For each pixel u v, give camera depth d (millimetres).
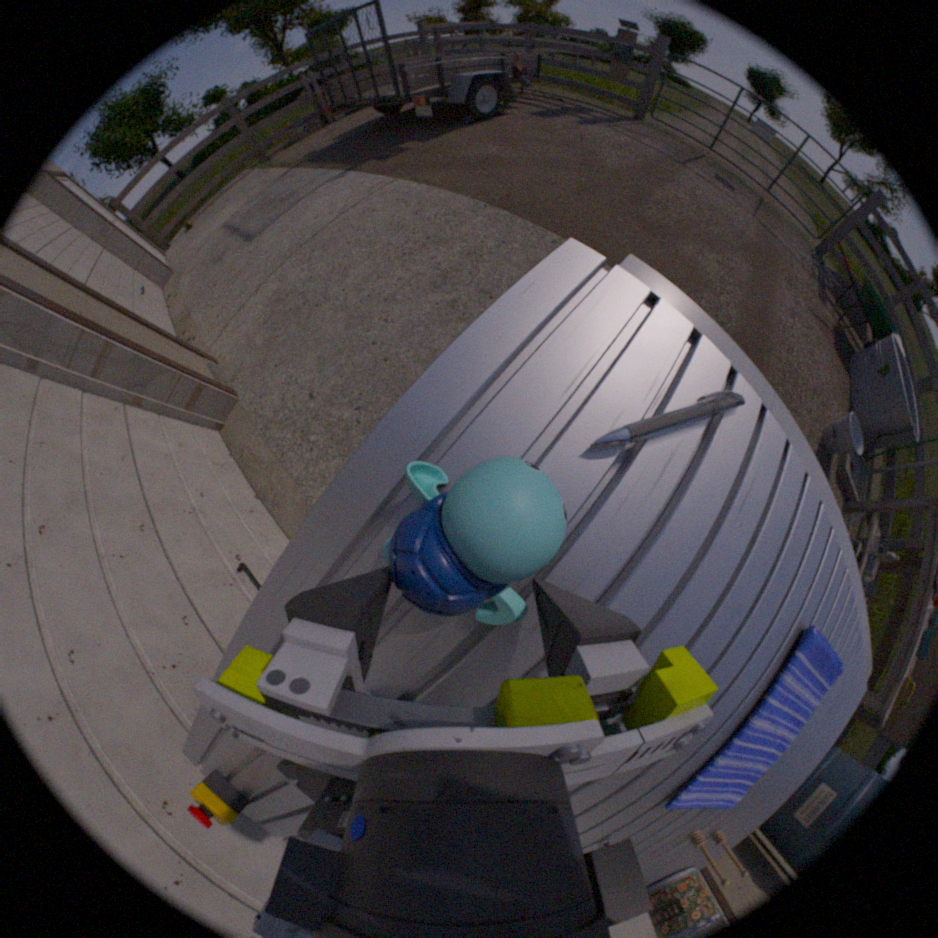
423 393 158
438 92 938
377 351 1072
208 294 1279
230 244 1349
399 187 1223
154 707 169
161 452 637
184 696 242
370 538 163
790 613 117
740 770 86
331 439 1046
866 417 660
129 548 340
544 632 105
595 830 105
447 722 54
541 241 1085
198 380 844
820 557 118
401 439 156
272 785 142
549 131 1265
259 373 1121
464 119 1282
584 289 171
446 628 143
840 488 786
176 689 238
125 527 357
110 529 308
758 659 117
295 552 154
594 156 1183
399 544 110
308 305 1141
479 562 95
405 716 54
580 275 160
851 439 602
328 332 1106
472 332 160
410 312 1082
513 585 143
